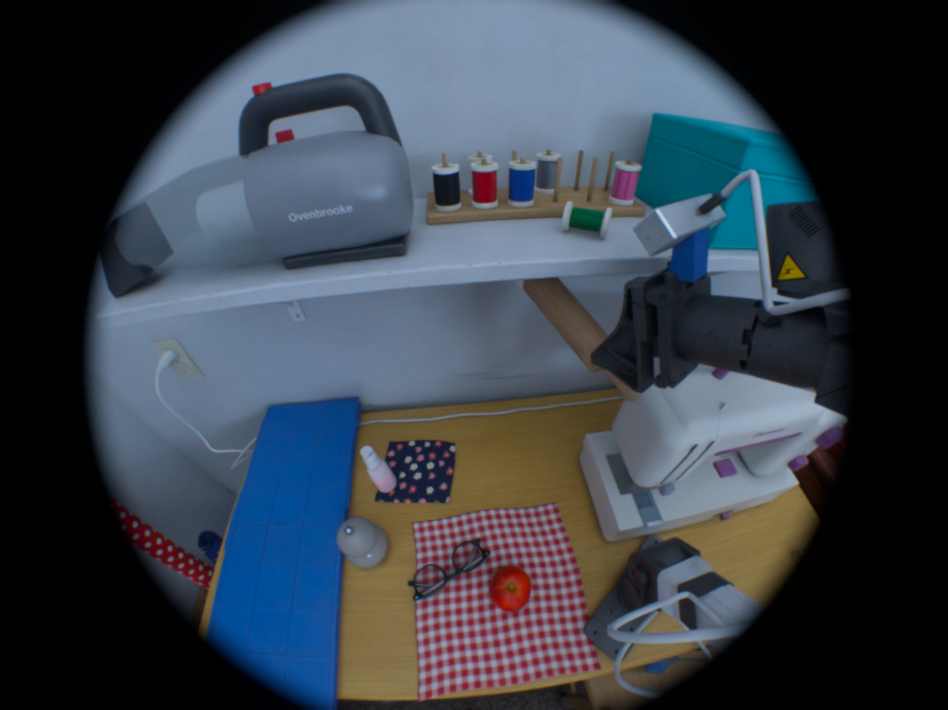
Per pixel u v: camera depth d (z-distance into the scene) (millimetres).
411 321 568
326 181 222
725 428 322
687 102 341
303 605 413
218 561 469
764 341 176
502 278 282
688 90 330
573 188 392
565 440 635
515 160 354
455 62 308
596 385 749
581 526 512
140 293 281
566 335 357
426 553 491
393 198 239
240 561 452
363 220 245
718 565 439
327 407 681
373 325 566
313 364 620
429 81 320
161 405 670
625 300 243
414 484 580
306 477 565
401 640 400
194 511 844
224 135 327
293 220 234
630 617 216
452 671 369
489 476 588
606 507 470
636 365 264
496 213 336
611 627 179
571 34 291
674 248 217
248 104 201
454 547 497
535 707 776
